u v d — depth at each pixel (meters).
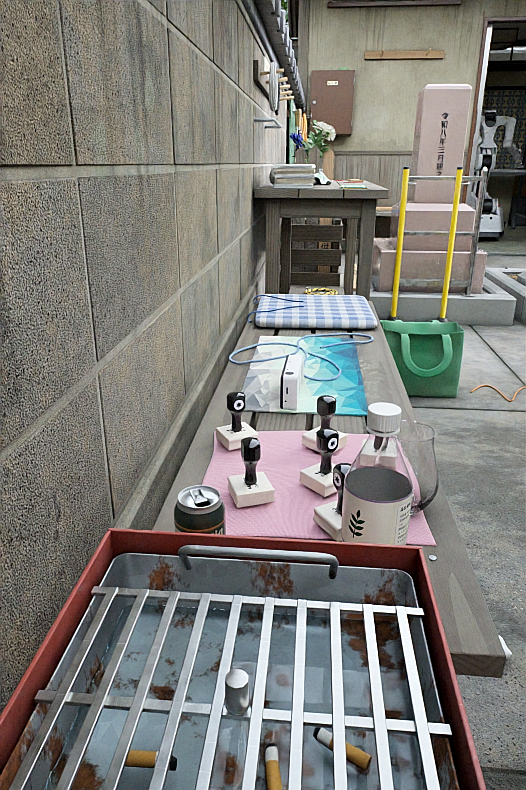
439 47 5.198
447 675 0.304
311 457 0.898
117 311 0.689
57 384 0.530
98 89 0.604
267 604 0.357
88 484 0.617
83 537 0.608
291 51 2.621
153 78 0.799
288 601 0.364
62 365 0.540
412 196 3.322
